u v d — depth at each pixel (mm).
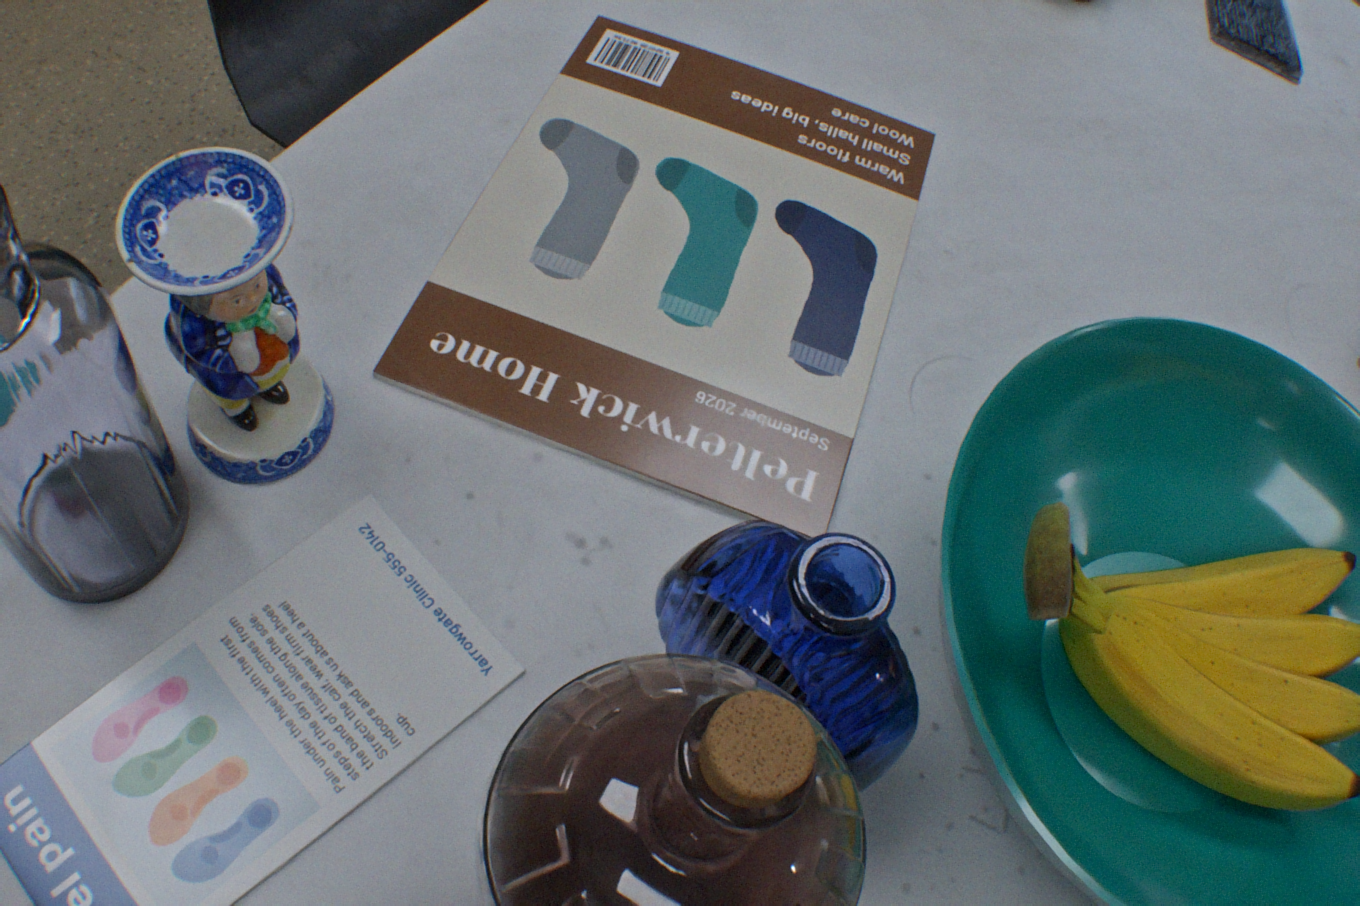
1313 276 625
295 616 421
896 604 466
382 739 402
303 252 514
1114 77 690
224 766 386
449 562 446
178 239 361
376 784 393
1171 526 491
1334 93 751
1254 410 479
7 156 1446
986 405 418
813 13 666
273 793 384
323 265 511
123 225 346
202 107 1539
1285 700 411
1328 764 387
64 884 351
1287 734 398
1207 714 409
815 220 565
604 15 634
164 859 364
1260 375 469
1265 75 737
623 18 635
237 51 945
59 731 380
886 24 673
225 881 365
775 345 519
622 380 497
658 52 615
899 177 592
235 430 442
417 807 394
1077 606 406
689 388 500
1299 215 654
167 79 1562
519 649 432
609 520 466
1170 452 490
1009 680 433
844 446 497
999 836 419
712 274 536
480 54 601
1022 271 577
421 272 517
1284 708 411
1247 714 406
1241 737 403
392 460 465
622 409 489
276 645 414
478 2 1076
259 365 397
